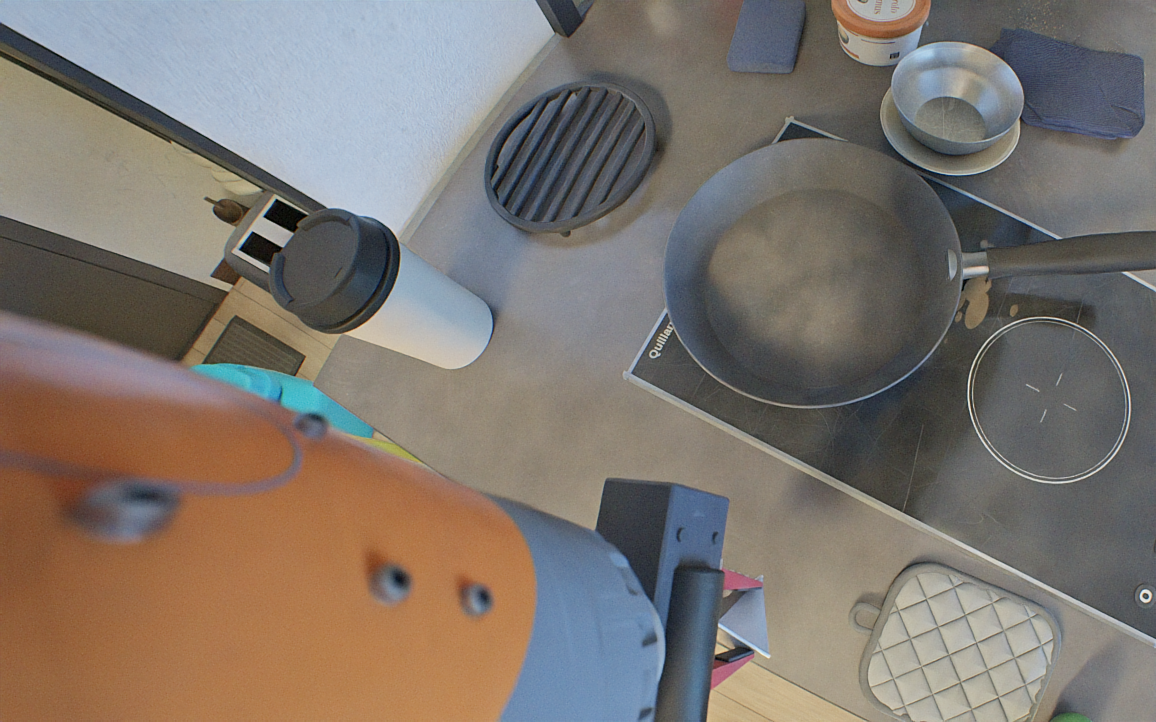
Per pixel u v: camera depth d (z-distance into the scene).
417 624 0.068
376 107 0.347
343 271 0.263
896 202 0.403
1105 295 0.408
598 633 0.116
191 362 1.342
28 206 1.066
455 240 0.422
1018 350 0.401
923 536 0.384
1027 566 0.376
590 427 0.396
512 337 0.407
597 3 0.464
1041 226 0.423
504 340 0.407
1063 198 0.427
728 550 0.382
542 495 0.388
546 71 0.450
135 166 1.138
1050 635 0.364
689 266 0.389
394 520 0.074
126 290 1.203
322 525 0.060
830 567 0.381
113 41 0.242
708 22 0.458
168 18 0.250
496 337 0.407
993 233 0.416
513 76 0.443
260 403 0.068
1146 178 0.432
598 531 0.196
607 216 0.424
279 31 0.281
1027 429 0.391
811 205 0.414
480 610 0.080
